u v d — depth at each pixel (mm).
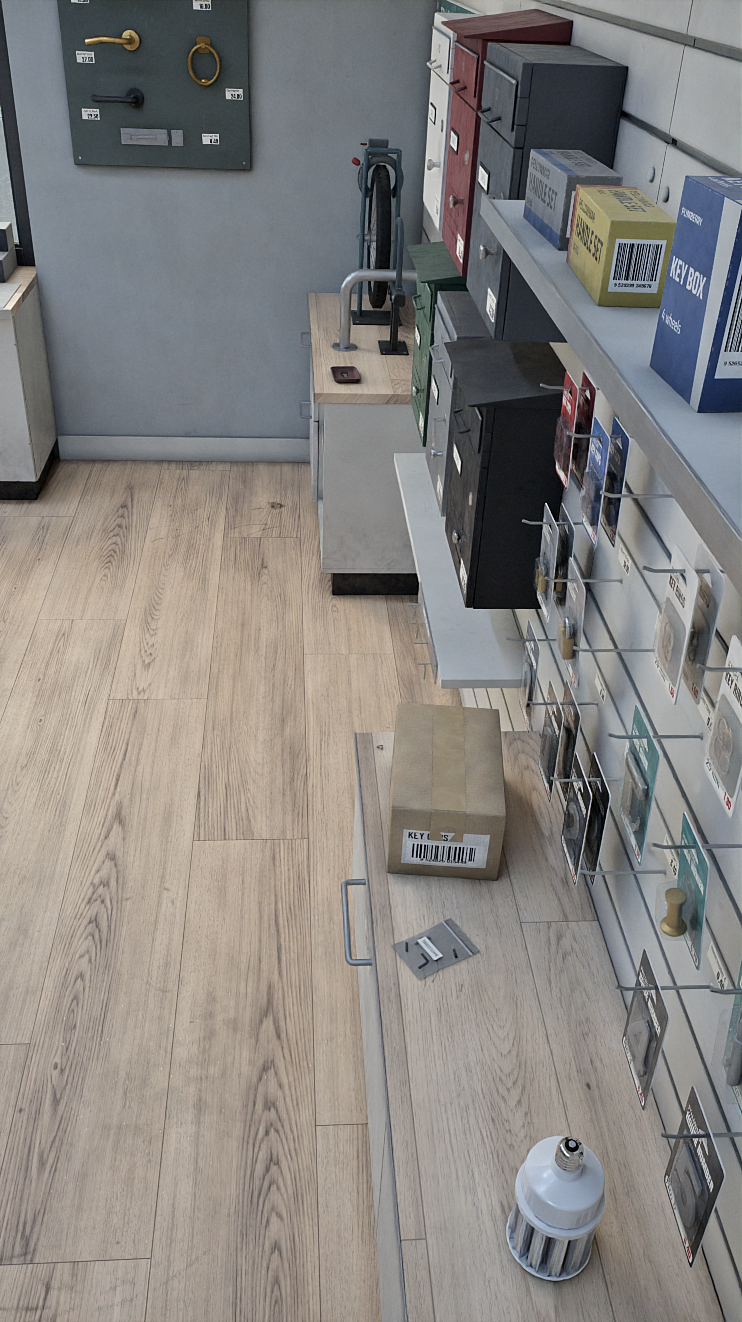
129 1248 1581
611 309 982
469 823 1528
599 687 1517
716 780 964
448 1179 1206
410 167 3402
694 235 765
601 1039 1368
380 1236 1442
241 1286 1543
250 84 3243
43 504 3564
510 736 1880
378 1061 1465
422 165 3401
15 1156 1690
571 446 1443
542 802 1740
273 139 3331
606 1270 1131
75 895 2146
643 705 1354
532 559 1795
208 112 3258
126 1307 1513
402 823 1536
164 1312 1510
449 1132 1254
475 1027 1376
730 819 1080
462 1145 1241
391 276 2976
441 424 2114
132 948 2042
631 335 919
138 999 1946
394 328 3035
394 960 1460
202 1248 1585
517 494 1726
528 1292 1109
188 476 3790
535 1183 1071
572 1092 1304
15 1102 1767
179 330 3641
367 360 3009
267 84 3246
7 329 3219
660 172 1276
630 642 1393
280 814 2367
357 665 2859
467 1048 1349
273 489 3731
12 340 3239
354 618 3053
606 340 905
